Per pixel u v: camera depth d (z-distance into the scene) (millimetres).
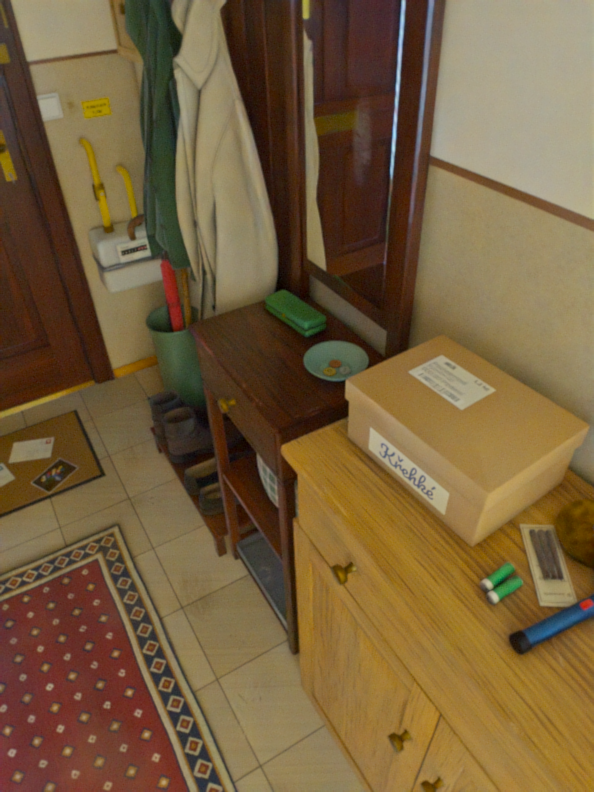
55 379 2467
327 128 1031
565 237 730
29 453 2230
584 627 646
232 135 1219
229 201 1297
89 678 1550
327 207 1126
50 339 2354
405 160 872
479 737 669
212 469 1959
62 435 2307
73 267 2219
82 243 2204
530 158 733
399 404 784
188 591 1760
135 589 1756
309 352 1145
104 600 1735
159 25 1324
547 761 540
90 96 1935
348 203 1058
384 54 837
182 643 1631
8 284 2147
